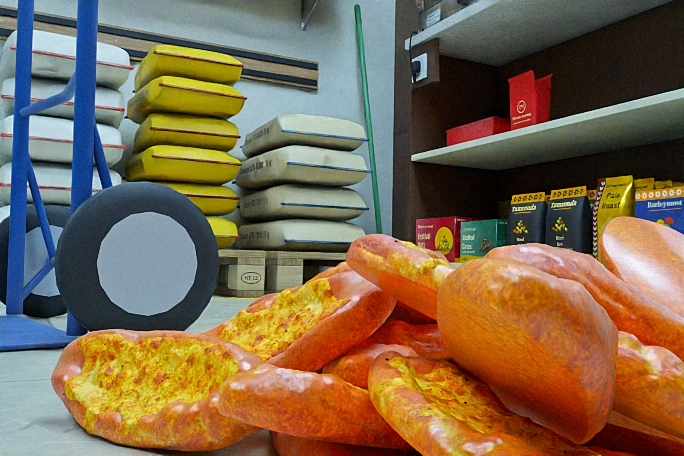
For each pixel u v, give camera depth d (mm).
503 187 2468
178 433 338
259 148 2375
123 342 411
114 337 414
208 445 332
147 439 351
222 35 2641
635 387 232
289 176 2159
